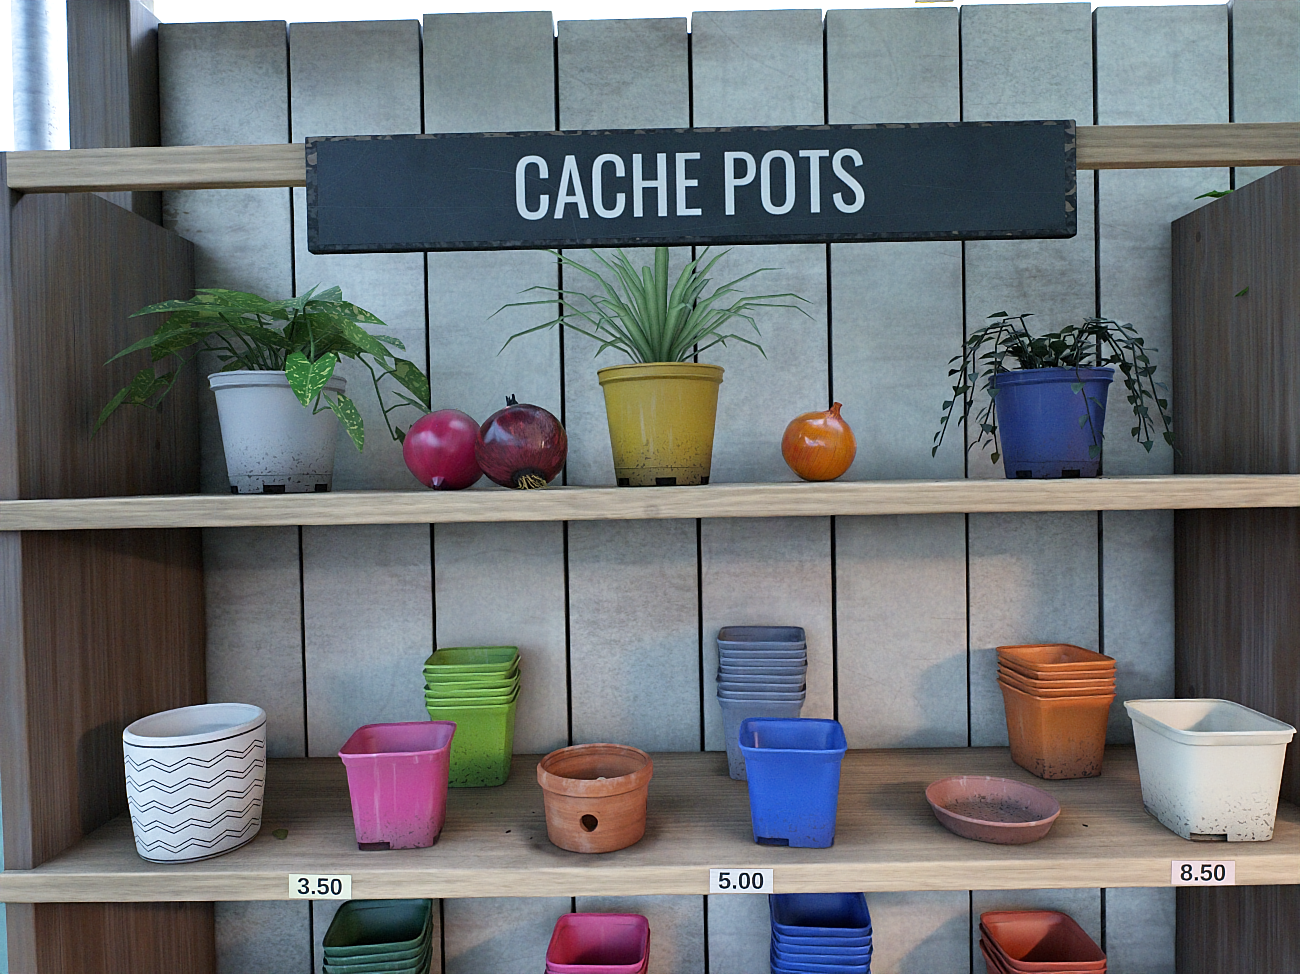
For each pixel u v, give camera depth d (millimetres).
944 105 936
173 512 668
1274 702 788
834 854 685
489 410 947
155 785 679
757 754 692
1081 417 722
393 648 954
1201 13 934
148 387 792
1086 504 662
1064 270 942
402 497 666
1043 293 943
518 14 938
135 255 836
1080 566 948
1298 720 758
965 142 653
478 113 941
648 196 656
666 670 954
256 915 963
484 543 949
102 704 774
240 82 946
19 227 683
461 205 657
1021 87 939
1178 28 934
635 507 665
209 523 668
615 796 693
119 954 790
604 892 671
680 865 672
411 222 658
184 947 897
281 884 673
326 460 790
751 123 940
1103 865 667
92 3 899
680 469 756
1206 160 665
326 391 780
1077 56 938
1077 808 767
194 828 687
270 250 950
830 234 656
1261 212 793
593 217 657
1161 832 713
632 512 665
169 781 679
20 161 672
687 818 763
